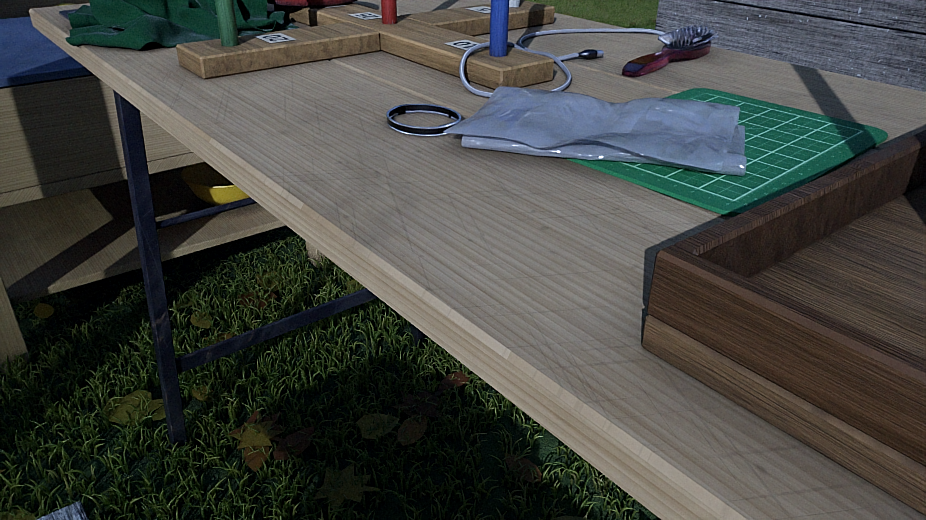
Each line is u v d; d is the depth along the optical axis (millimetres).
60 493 1216
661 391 292
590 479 1255
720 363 283
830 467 256
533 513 1188
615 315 340
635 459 266
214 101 634
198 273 1864
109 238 1730
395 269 377
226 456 1288
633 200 457
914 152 405
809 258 354
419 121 591
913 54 1842
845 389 244
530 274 373
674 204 452
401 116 602
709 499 244
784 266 347
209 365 1493
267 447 1284
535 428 1366
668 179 479
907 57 1855
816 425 257
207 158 566
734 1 2181
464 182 480
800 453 262
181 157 1541
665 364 307
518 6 938
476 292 357
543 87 684
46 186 1397
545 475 1238
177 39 830
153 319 1150
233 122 584
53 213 1848
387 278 382
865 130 572
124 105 979
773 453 262
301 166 502
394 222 426
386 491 1195
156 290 1129
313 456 1297
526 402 312
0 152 1325
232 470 1234
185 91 660
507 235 412
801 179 482
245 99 640
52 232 1755
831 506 240
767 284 332
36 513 1156
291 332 1574
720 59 788
